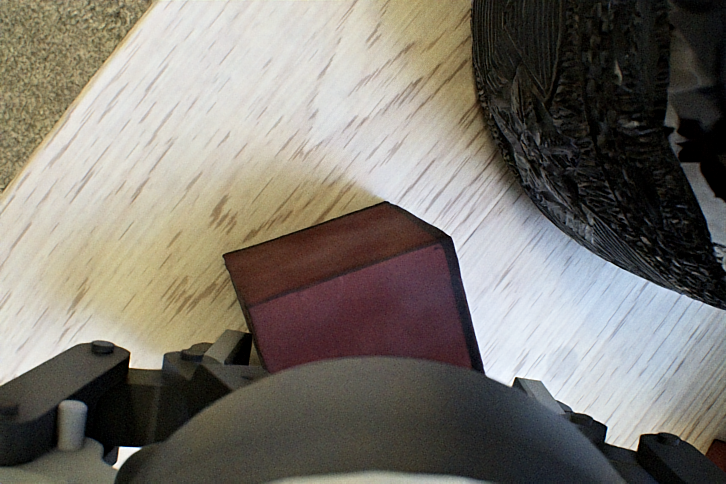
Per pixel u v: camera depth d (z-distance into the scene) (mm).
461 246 265
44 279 235
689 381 300
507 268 271
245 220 246
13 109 798
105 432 180
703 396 304
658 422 300
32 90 799
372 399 89
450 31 250
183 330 248
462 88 255
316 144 247
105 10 802
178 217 241
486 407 92
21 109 800
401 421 81
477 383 102
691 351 298
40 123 808
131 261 240
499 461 74
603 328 285
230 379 160
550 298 278
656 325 291
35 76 797
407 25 246
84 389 157
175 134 236
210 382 163
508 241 269
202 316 249
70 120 228
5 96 794
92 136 230
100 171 233
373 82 247
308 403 90
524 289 274
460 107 256
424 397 91
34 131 808
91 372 166
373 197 255
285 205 248
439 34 249
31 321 236
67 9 792
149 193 237
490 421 86
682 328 294
